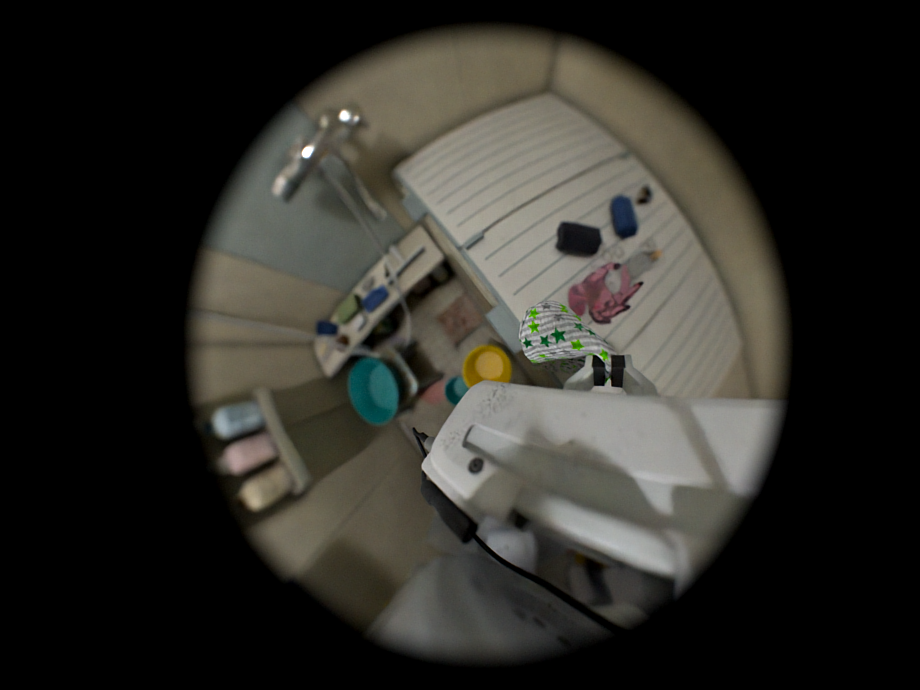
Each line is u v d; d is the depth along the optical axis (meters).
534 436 0.071
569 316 0.125
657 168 0.265
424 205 0.328
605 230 0.300
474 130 0.320
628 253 0.297
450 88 0.223
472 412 0.103
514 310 0.316
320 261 0.408
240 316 0.270
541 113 0.305
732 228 0.185
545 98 0.303
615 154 0.292
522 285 0.315
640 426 0.050
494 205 0.317
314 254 0.374
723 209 0.183
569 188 0.305
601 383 0.104
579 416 0.069
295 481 0.267
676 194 0.268
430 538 0.377
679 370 0.287
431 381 0.773
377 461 0.628
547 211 0.310
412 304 0.913
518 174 0.313
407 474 0.722
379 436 0.735
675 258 0.285
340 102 0.140
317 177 0.228
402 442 0.848
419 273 0.601
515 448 0.072
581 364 0.163
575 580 0.713
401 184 0.372
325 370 0.639
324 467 0.408
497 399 0.104
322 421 0.506
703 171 0.175
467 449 0.079
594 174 0.299
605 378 0.107
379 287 0.580
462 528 0.054
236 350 0.291
